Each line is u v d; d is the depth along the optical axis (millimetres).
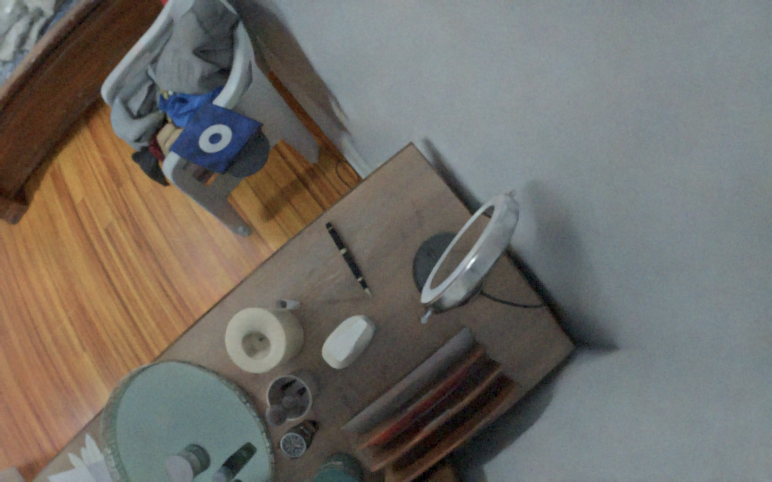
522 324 758
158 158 1277
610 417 495
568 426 566
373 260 777
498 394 662
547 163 494
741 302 302
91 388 1657
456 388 733
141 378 747
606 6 248
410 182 794
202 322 768
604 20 261
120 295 1711
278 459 734
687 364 440
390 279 772
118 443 728
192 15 939
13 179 1589
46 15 1221
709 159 255
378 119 1016
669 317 446
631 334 577
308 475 729
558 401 667
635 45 252
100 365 1671
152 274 1720
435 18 468
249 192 1756
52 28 1220
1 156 1418
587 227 508
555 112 407
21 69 1202
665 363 489
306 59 1198
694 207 303
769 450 217
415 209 787
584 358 736
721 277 315
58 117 1578
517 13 342
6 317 1705
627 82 287
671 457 329
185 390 744
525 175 568
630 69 274
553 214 571
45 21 1215
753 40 156
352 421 647
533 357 750
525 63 390
